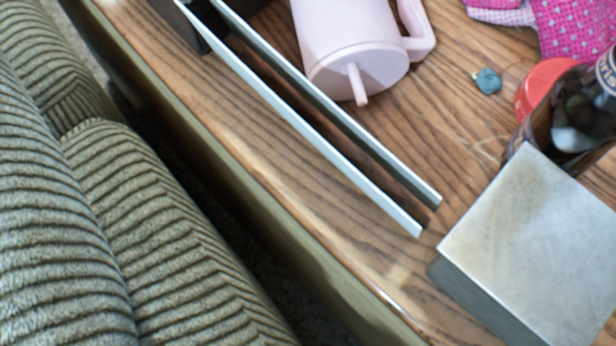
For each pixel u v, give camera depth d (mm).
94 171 484
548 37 502
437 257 366
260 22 539
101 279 325
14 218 294
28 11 597
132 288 425
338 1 453
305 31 460
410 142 472
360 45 428
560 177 347
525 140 387
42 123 421
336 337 985
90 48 1118
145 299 420
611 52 298
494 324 359
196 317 414
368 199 444
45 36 578
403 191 448
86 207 385
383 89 490
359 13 446
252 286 530
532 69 472
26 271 271
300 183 450
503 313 328
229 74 506
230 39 527
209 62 513
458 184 451
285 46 524
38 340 242
